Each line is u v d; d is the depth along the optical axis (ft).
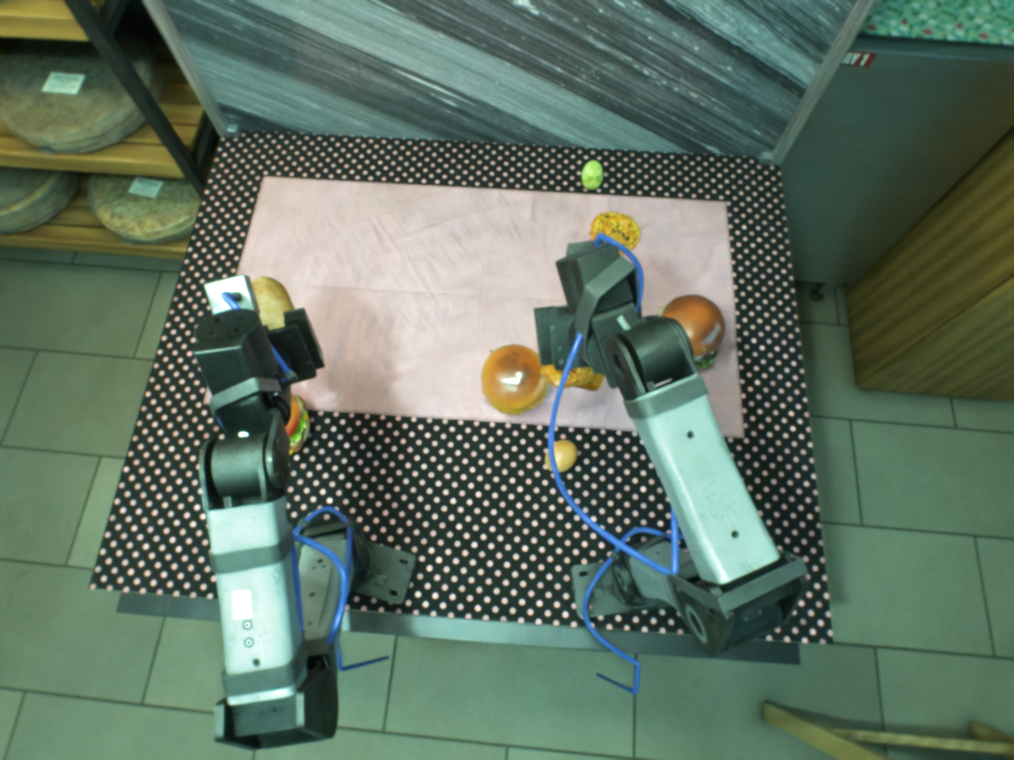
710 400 3.513
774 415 3.482
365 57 3.615
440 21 3.364
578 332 2.138
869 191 4.756
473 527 3.268
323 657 2.221
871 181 4.655
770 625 1.892
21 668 5.195
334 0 3.289
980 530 5.573
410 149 4.168
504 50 3.507
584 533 3.254
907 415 5.970
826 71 3.403
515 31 3.390
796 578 1.730
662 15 3.239
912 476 5.755
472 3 3.253
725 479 1.795
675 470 1.791
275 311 2.585
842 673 5.158
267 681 1.799
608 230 3.822
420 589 3.157
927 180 4.587
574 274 2.048
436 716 5.061
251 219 3.972
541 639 3.078
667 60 3.492
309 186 4.059
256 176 4.095
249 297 2.162
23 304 6.453
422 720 5.051
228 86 3.884
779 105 3.725
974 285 4.527
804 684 5.130
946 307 4.819
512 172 4.095
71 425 5.971
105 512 5.669
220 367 1.882
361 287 3.785
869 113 4.078
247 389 1.902
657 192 4.033
